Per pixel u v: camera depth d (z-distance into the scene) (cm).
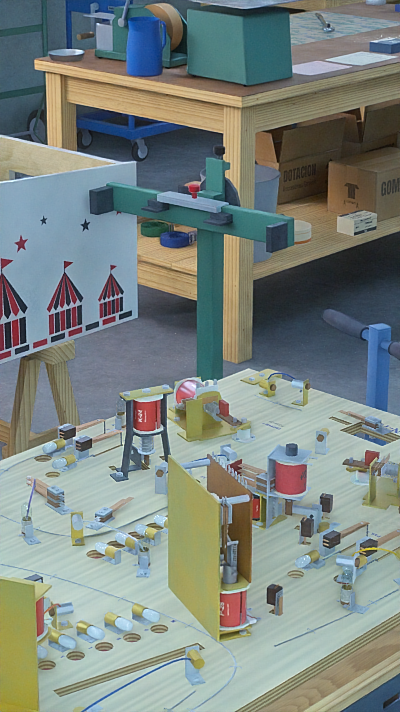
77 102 547.2
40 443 409.1
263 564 158.6
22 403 397.7
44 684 138.3
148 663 142.3
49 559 159.3
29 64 795.5
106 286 401.2
